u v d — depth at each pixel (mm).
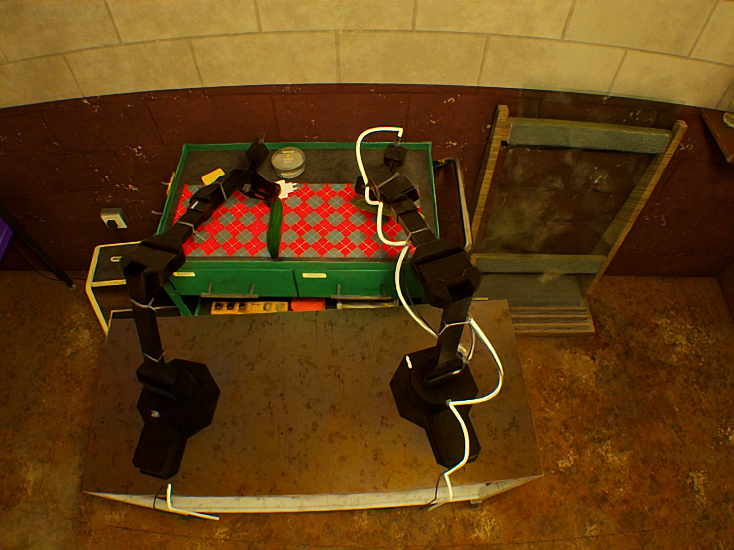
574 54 1193
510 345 1200
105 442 1061
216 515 1649
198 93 1331
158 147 1517
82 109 1356
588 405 1865
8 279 2192
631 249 1999
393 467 1044
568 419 1837
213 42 1184
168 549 1575
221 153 1428
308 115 1413
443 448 1014
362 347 1199
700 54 1140
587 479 1708
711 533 1560
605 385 1909
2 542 1533
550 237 1938
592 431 1808
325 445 1070
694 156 1488
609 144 1396
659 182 1616
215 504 1474
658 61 1181
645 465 1724
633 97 1300
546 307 2035
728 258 2039
